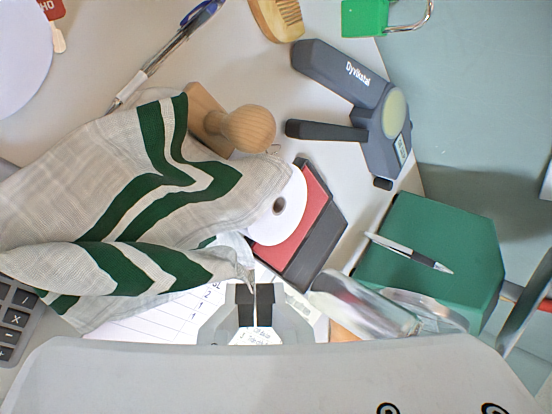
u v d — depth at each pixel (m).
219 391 0.109
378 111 0.318
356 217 0.424
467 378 0.096
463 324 0.360
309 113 0.307
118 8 0.182
